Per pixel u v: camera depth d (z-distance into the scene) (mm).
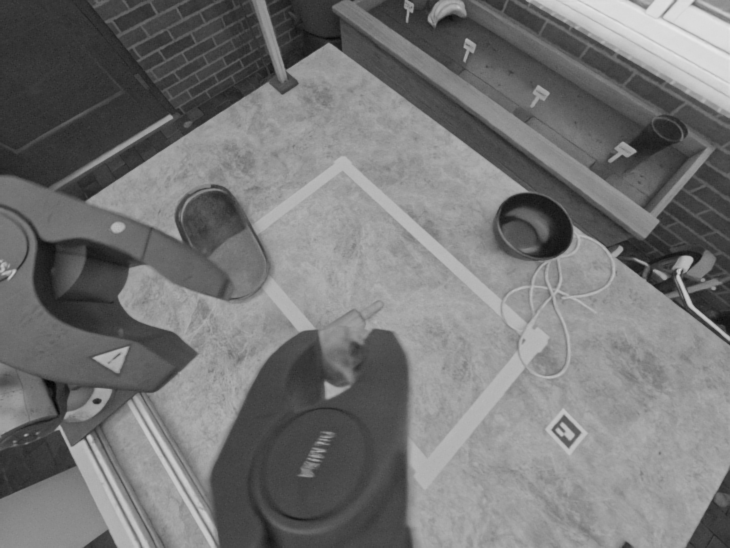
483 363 470
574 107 1113
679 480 410
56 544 836
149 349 130
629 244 1444
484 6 1240
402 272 525
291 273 529
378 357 135
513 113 1106
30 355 108
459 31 1273
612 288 507
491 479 417
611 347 474
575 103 1120
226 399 460
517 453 427
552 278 515
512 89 1151
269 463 84
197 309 510
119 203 588
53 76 1312
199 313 508
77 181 1648
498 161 1133
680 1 852
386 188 586
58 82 1338
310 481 78
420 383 462
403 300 508
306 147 625
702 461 417
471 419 443
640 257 1420
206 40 1578
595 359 468
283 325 498
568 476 415
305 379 150
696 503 401
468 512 404
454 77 1068
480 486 414
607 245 994
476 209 565
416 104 1276
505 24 1209
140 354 128
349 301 509
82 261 129
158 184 601
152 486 422
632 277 513
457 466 423
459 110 1110
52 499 877
